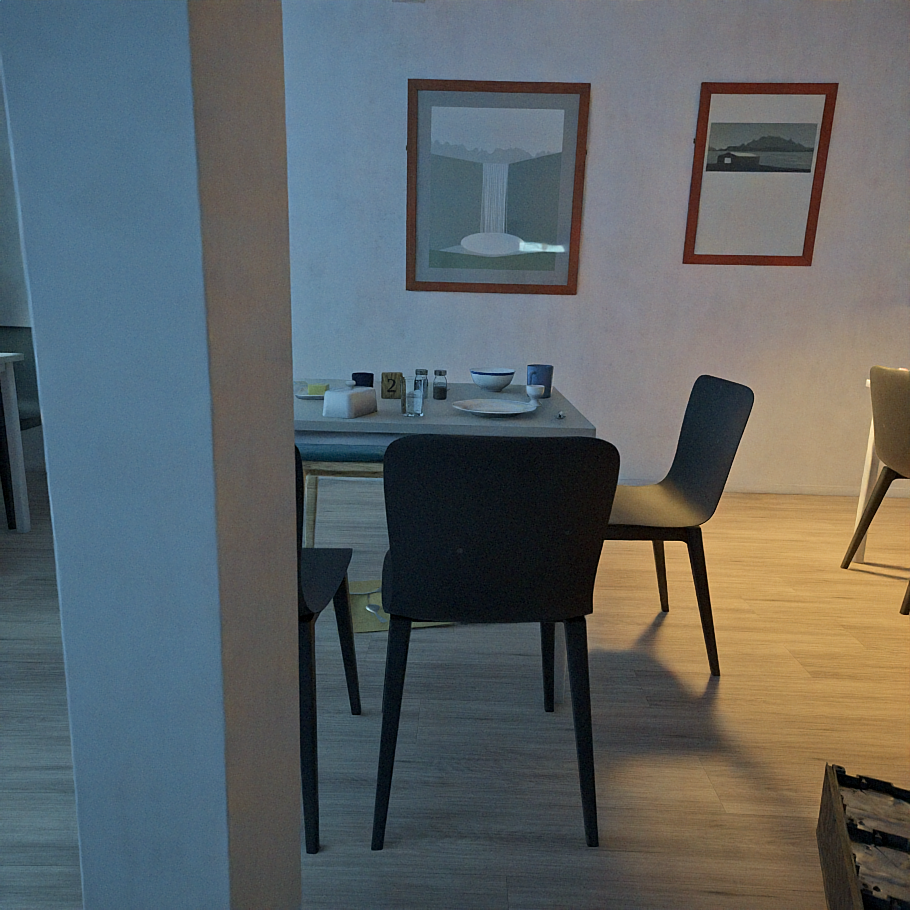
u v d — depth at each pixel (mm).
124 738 765
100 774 775
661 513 2168
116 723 761
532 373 2154
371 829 1476
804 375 3933
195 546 717
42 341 675
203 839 791
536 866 1396
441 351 3931
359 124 3686
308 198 3767
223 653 745
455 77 3632
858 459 4031
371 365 3953
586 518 1296
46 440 696
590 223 3775
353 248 3819
